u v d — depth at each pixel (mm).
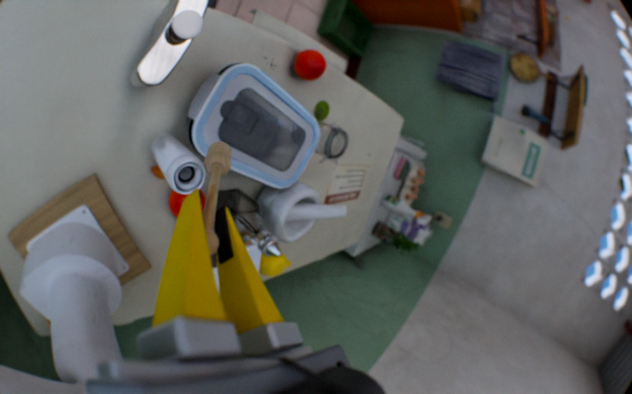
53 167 153
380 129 663
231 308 90
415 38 1207
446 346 648
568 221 669
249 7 896
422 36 1169
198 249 77
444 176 1230
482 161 992
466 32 943
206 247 82
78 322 109
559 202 716
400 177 925
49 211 156
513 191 933
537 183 819
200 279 67
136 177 251
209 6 761
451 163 1191
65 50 107
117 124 204
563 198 694
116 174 228
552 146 722
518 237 915
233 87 225
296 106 299
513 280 923
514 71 778
